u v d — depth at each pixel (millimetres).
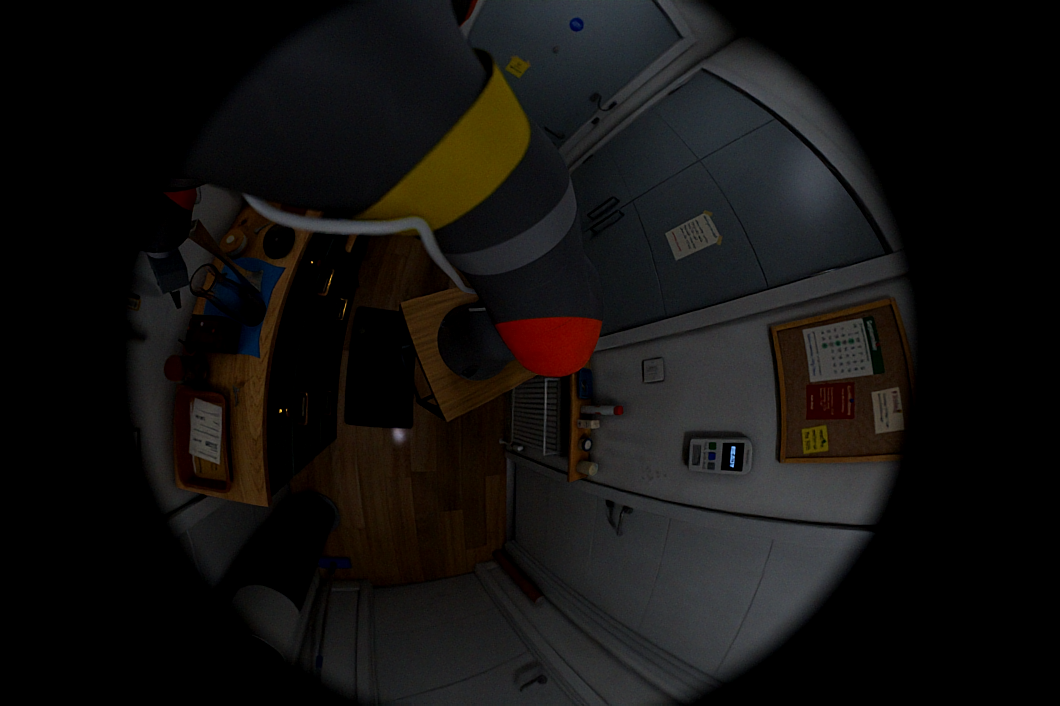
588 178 1156
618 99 709
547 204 121
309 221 55
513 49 487
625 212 909
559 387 1112
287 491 684
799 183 236
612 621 523
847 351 181
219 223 201
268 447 297
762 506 294
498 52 502
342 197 54
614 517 797
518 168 86
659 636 337
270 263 330
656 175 731
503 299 210
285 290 359
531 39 431
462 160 64
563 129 1001
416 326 581
